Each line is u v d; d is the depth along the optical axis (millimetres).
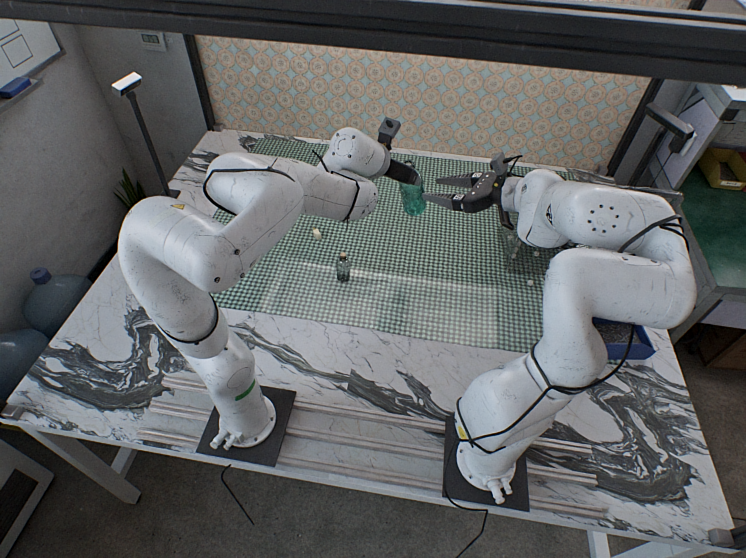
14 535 1491
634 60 258
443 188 1633
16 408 1011
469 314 1255
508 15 252
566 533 1577
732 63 255
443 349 1177
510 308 1272
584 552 1539
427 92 1614
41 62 1732
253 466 973
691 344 2127
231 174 593
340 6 263
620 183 1993
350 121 1750
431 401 1079
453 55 273
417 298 1288
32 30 1673
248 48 1597
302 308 1254
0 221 1674
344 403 1070
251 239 558
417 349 1175
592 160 1705
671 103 1702
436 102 1636
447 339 1197
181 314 613
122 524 1562
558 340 539
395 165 945
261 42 1574
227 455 955
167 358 1138
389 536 1559
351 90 1654
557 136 1657
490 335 1207
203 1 273
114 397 1064
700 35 244
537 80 1519
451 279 1336
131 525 1560
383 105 1678
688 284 513
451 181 1098
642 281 515
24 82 1611
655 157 1803
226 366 756
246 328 1206
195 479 1668
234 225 539
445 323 1232
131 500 1557
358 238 1447
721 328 1961
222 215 1505
